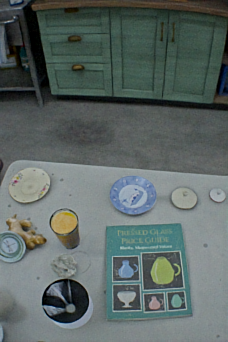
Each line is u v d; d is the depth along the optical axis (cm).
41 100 236.9
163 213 90.0
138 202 92.2
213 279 75.6
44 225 88.7
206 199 92.4
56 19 184.2
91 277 77.9
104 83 221.4
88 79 221.2
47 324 69.4
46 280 77.5
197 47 187.4
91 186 97.4
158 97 224.7
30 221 86.8
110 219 89.4
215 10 158.8
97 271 79.0
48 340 66.4
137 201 92.5
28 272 79.0
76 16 181.3
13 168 103.6
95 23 184.2
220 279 75.4
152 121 225.4
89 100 244.6
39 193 94.8
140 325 68.9
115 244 81.2
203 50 188.3
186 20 173.2
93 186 97.4
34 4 172.9
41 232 87.2
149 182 95.1
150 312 68.6
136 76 213.7
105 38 191.6
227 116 227.4
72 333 67.9
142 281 74.1
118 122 225.9
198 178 97.8
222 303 70.8
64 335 67.5
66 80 224.2
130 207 90.8
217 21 168.5
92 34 190.3
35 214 91.3
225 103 221.0
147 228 84.0
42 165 103.9
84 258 81.6
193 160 199.5
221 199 90.7
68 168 102.6
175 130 218.4
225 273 76.4
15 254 81.9
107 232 83.7
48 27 188.9
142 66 206.3
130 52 198.7
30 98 250.9
